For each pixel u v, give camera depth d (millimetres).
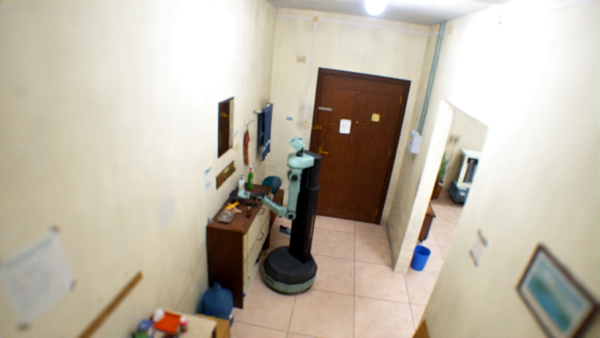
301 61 3803
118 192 1367
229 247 2566
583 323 879
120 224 1410
